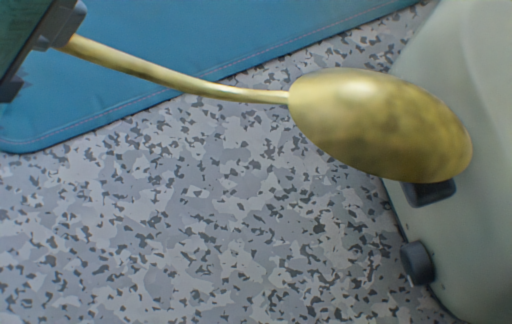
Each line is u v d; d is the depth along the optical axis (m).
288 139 0.814
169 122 0.812
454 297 0.754
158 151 0.808
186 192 0.804
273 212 0.805
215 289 0.793
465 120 0.640
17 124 0.805
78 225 0.796
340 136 0.592
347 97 0.594
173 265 0.795
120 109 0.810
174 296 0.791
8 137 0.803
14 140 0.803
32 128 0.805
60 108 0.808
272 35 0.825
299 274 0.798
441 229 0.717
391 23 0.833
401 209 0.778
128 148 0.808
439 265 0.747
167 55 0.819
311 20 0.829
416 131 0.598
